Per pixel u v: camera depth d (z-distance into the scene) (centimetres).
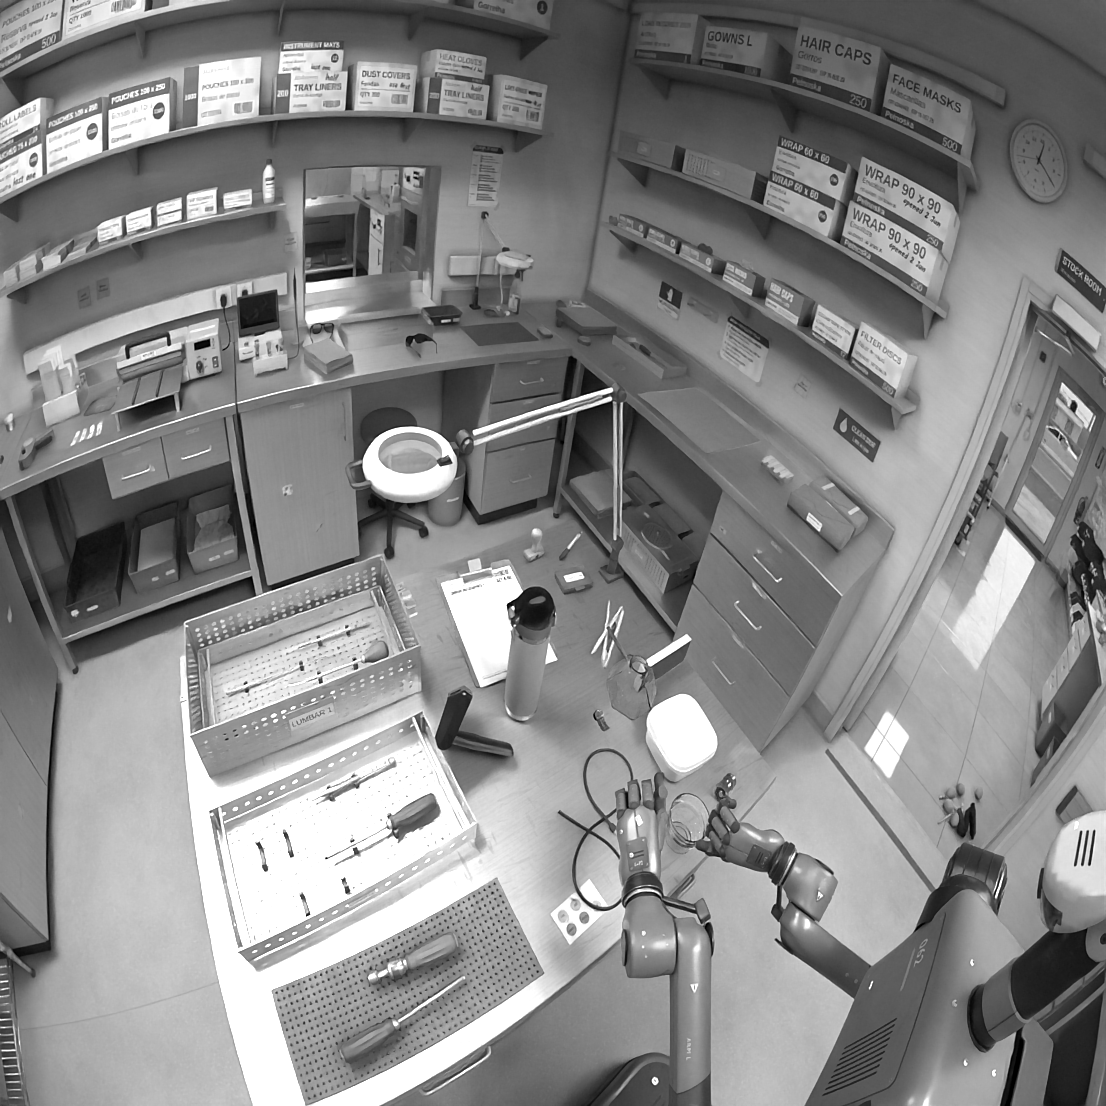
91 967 94.5
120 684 173.9
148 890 124.7
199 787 78.2
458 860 84.1
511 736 104.5
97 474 190.0
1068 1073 61.8
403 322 256.3
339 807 84.8
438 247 264.5
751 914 171.3
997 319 130.3
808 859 69.4
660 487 320.9
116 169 134.6
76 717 153.2
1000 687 294.1
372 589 117.0
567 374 371.4
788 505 197.7
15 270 103.6
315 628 111.2
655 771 104.6
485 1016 66.4
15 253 110.3
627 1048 133.8
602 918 81.2
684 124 239.8
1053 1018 78.4
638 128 268.2
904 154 145.7
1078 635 242.6
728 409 258.9
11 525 156.3
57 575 189.2
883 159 154.9
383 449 88.6
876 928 165.9
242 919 61.9
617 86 269.9
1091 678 214.6
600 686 118.1
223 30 136.7
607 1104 103.4
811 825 202.1
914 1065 26.8
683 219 259.0
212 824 71.7
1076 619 323.3
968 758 239.1
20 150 80.5
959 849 47.7
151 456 159.4
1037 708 283.3
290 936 65.2
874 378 167.3
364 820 84.9
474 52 214.3
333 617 113.7
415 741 98.4
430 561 277.2
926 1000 32.2
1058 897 19.8
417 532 291.6
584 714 111.9
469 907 78.4
